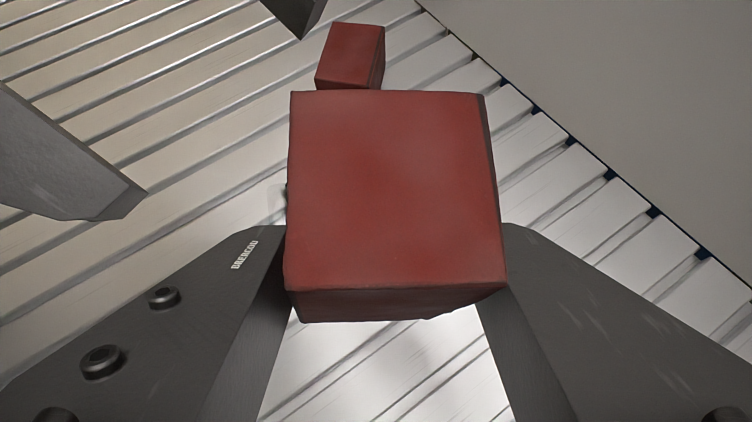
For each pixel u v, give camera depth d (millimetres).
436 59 427
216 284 92
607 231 331
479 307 117
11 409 63
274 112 404
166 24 471
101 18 480
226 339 75
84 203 93
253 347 87
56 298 327
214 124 401
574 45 321
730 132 260
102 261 340
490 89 415
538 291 87
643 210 338
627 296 86
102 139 409
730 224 293
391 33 448
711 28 239
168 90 424
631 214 337
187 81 428
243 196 362
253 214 353
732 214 287
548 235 332
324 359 296
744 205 277
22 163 90
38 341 312
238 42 452
